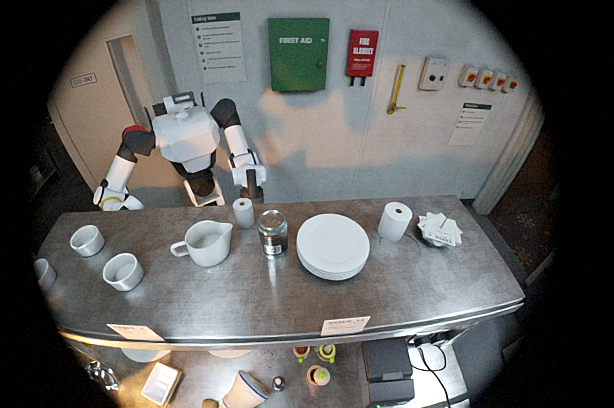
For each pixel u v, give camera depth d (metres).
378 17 1.335
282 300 0.483
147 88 1.342
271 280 0.516
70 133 1.459
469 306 0.459
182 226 0.632
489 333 1.545
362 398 0.646
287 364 0.739
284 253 0.546
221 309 0.467
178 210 0.678
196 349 0.431
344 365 0.734
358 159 2.073
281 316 0.458
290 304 0.476
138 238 0.599
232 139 1.085
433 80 1.535
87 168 1.724
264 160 2.016
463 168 2.215
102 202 0.866
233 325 0.444
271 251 0.521
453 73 1.582
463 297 0.475
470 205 2.584
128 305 0.464
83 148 1.554
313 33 1.292
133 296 0.480
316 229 0.576
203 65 1.469
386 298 0.483
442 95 1.700
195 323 0.445
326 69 1.439
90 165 1.659
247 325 0.445
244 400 0.589
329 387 0.687
